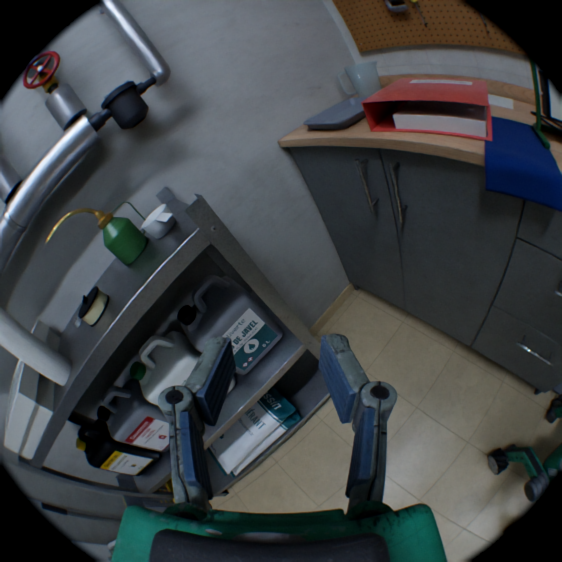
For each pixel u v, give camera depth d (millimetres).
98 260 523
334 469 799
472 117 283
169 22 313
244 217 759
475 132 293
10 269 335
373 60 651
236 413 619
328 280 1156
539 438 388
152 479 551
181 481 51
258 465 934
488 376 714
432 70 515
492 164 256
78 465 612
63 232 429
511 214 314
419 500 547
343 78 727
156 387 502
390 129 434
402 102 529
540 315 363
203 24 369
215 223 378
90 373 320
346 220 838
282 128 697
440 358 886
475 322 639
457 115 306
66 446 559
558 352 331
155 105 446
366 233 806
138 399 506
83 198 436
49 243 408
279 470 884
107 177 458
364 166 567
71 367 330
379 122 475
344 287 1266
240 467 817
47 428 263
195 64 441
